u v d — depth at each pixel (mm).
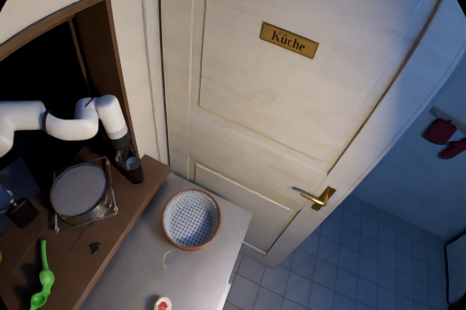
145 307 811
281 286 1753
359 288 1822
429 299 1814
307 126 853
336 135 827
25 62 2851
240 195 1328
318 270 1871
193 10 745
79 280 752
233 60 801
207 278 913
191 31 790
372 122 732
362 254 2015
